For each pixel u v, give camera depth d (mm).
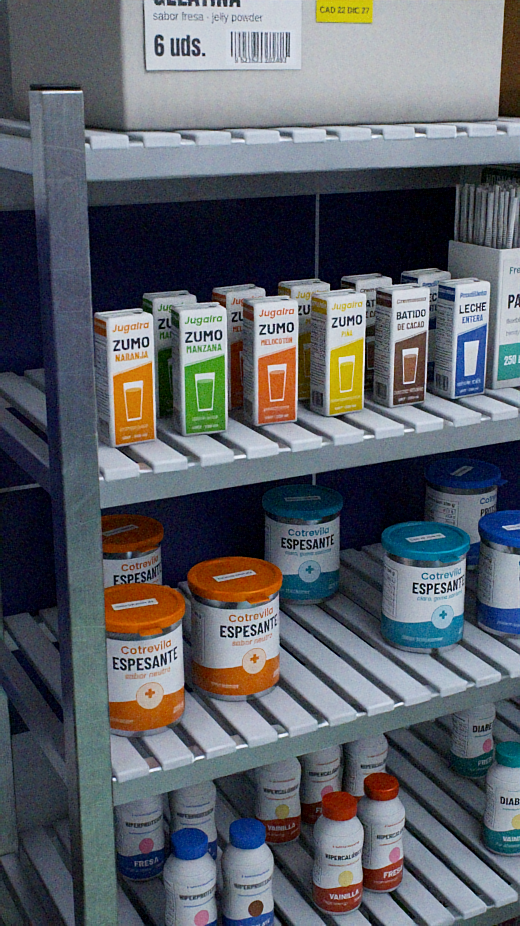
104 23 1052
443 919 1427
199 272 1525
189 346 1148
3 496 1488
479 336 1295
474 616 1500
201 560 1638
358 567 1645
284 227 1561
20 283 1427
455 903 1454
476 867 1519
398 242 1644
